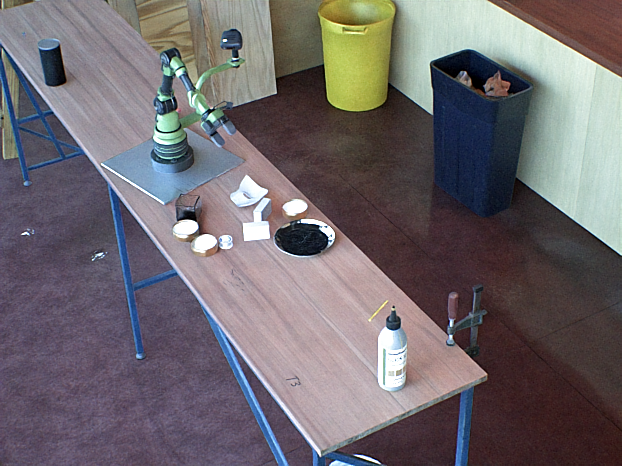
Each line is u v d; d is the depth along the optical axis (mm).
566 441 4585
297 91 7102
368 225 5878
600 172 5519
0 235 5913
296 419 3288
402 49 6852
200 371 5001
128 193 4304
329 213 5980
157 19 6343
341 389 3384
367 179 6240
